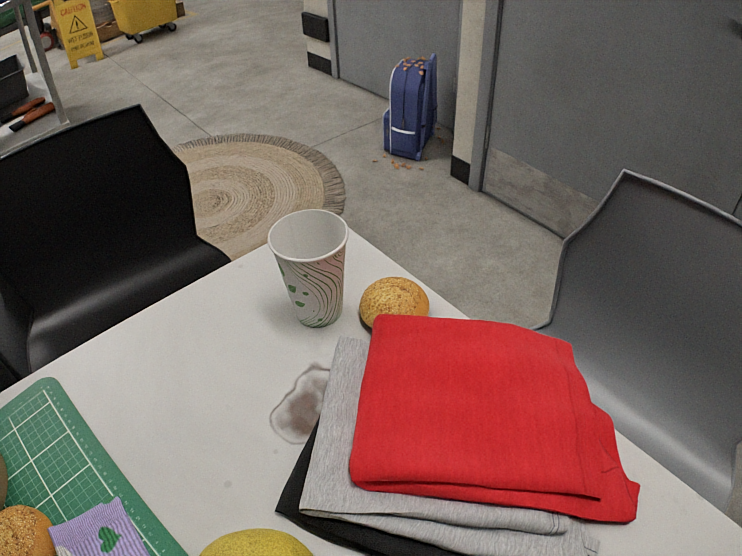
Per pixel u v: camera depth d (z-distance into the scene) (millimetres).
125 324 549
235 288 589
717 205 1252
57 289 908
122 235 963
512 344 487
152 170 929
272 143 2324
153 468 421
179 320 553
